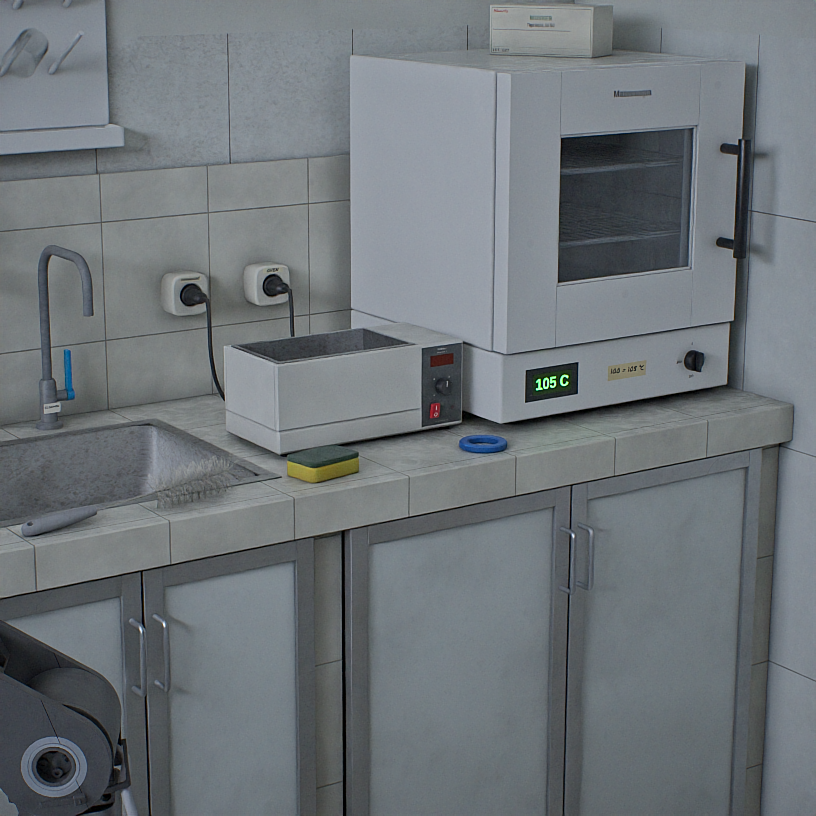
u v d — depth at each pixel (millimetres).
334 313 3485
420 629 2975
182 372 3334
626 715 3265
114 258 3216
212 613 2754
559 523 3080
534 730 3153
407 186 3245
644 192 3432
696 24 3387
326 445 2928
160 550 2666
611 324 3192
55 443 3087
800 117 3210
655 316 3243
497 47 3341
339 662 2918
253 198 3341
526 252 3060
